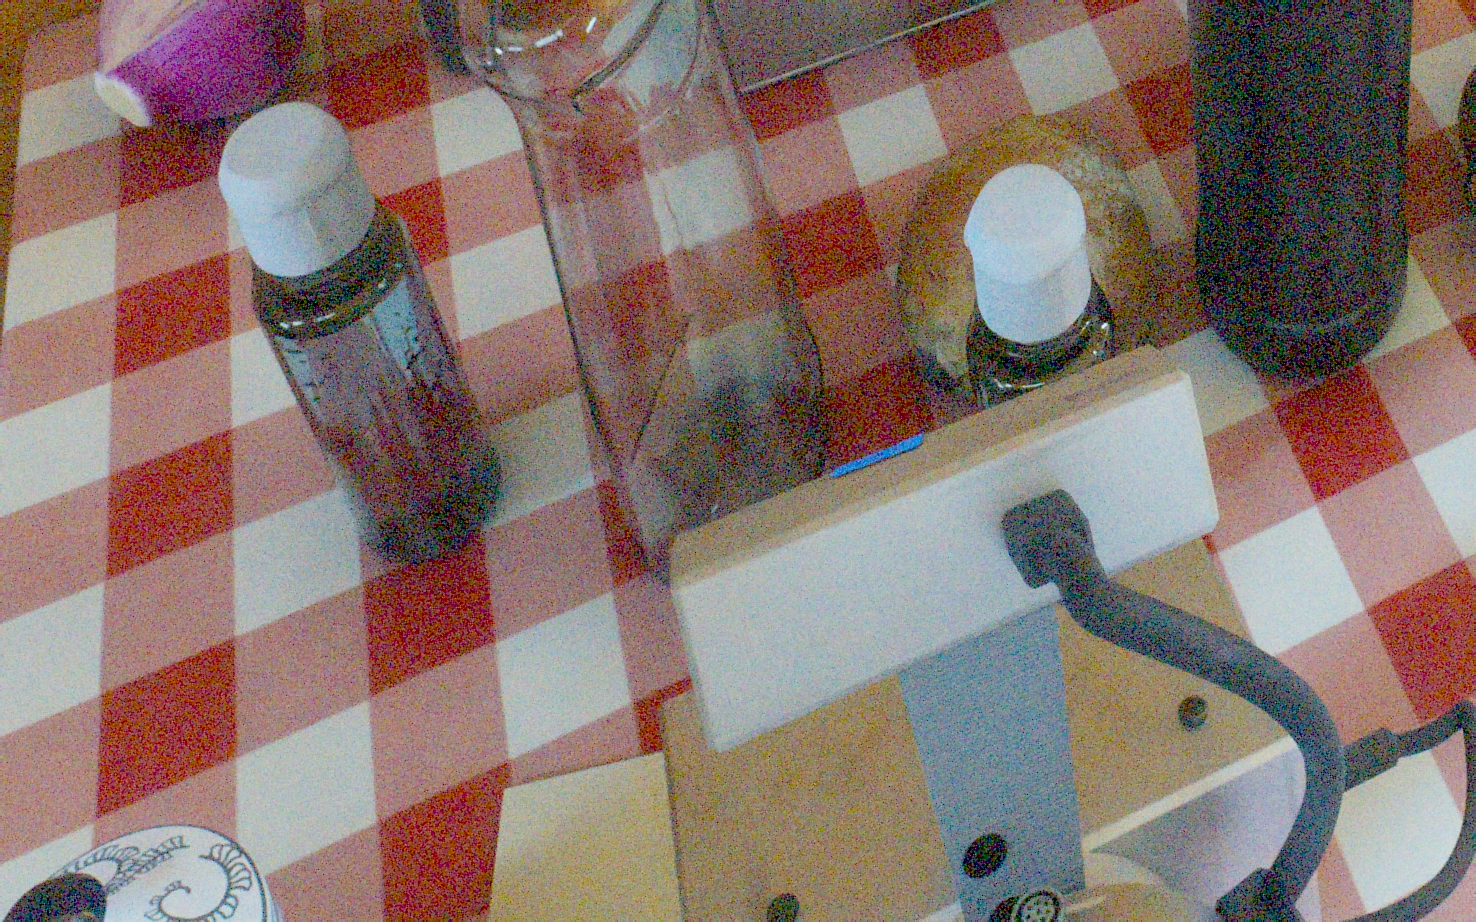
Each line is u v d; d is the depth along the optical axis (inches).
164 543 25.38
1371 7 23.22
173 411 26.80
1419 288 28.21
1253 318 26.42
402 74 31.29
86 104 30.84
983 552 12.04
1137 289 26.55
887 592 11.83
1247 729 14.45
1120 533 12.36
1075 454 12.24
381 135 30.36
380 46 31.73
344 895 22.22
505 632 24.45
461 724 23.61
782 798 14.44
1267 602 24.69
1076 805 13.07
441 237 28.92
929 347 26.13
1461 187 29.58
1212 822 14.21
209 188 29.61
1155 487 12.44
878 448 26.31
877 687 15.26
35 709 23.83
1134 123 30.52
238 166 21.59
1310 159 24.44
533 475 26.04
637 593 24.81
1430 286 28.24
